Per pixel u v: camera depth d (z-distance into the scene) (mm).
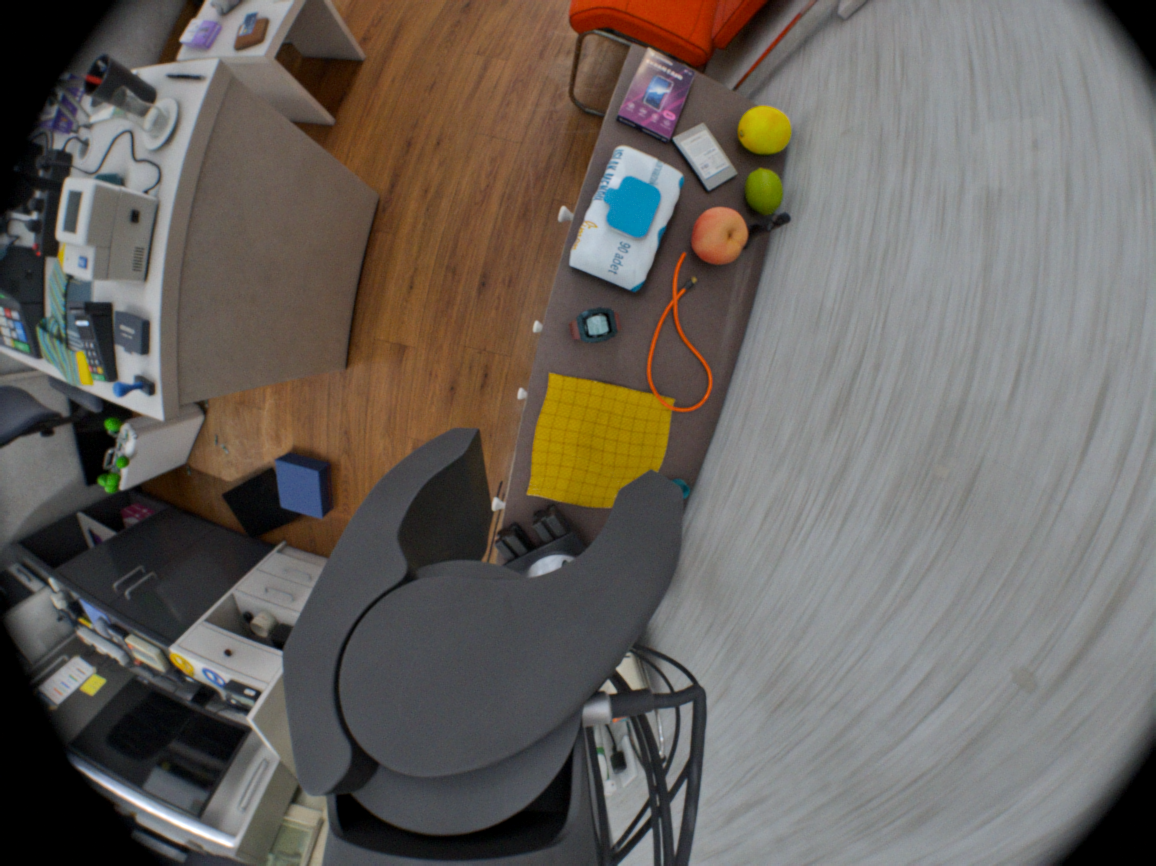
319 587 53
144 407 306
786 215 328
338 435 1075
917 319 210
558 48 858
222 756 354
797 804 161
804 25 315
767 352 417
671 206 354
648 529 90
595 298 414
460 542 119
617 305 422
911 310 216
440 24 728
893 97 213
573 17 540
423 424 1145
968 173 153
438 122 864
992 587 117
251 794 350
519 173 986
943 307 186
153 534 686
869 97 245
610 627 60
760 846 161
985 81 115
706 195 404
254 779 395
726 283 445
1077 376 91
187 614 554
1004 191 127
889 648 168
